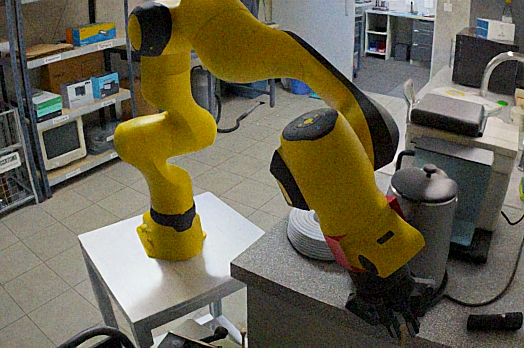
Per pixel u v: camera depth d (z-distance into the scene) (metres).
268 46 0.608
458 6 3.893
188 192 1.052
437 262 0.630
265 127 3.922
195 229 1.108
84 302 1.811
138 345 0.905
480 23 1.900
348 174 0.440
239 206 2.666
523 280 0.668
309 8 4.915
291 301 0.741
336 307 0.679
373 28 6.972
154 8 0.706
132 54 3.170
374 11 6.469
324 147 0.438
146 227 1.132
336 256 0.482
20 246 2.181
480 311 0.617
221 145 3.556
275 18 5.243
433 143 0.779
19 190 2.683
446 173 0.683
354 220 0.450
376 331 0.641
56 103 2.628
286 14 5.130
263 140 3.643
